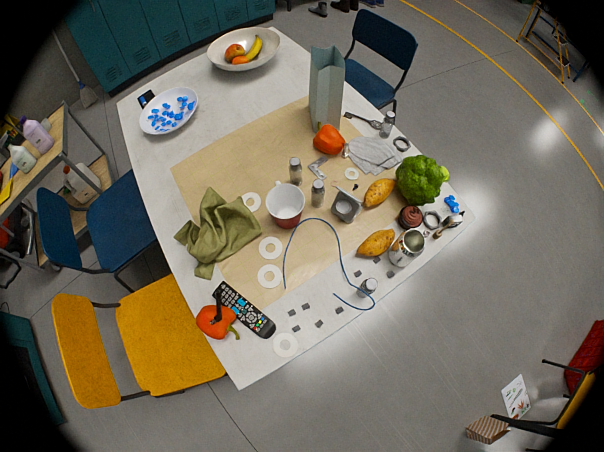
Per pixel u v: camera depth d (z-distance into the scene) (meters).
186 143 0.862
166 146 0.860
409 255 0.621
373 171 0.814
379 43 1.215
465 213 0.770
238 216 0.729
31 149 0.938
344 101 0.925
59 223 0.823
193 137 0.870
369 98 1.306
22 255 1.420
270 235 0.744
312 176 0.809
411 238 0.688
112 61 1.711
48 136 0.883
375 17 1.120
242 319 0.643
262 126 0.880
